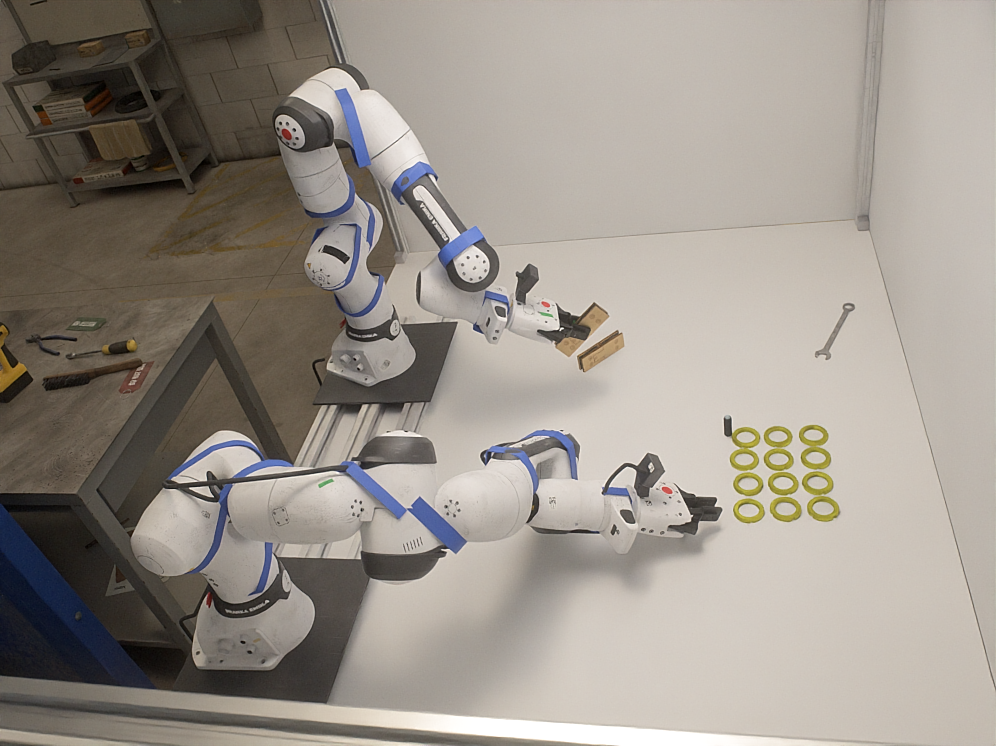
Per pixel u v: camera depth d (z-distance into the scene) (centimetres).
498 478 127.6
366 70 218.2
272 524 117.3
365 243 182.7
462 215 241.8
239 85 536.9
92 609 258.4
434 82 217.1
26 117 530.1
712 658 135.1
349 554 161.7
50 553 281.2
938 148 144.3
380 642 149.9
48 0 515.5
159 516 122.3
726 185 221.5
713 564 148.6
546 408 188.5
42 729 43.4
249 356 388.0
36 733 43.4
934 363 153.4
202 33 496.7
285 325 402.1
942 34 138.1
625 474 168.9
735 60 200.1
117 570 268.5
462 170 232.4
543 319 171.6
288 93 535.2
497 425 187.4
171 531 121.4
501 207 237.9
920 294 162.4
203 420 357.7
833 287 201.2
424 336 210.7
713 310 203.5
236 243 478.7
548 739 37.8
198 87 542.7
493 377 200.5
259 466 123.4
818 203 220.1
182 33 498.7
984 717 119.4
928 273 155.3
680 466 167.6
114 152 524.3
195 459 130.1
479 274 157.6
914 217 164.8
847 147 209.0
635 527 140.2
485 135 224.3
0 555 198.3
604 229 236.6
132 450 226.5
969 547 134.3
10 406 233.2
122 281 471.1
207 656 147.9
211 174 564.8
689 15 195.3
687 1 193.4
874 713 123.2
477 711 136.1
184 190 553.1
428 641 148.1
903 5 165.4
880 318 189.4
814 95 202.1
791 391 177.4
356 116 153.4
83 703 44.3
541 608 148.7
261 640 143.2
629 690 133.7
